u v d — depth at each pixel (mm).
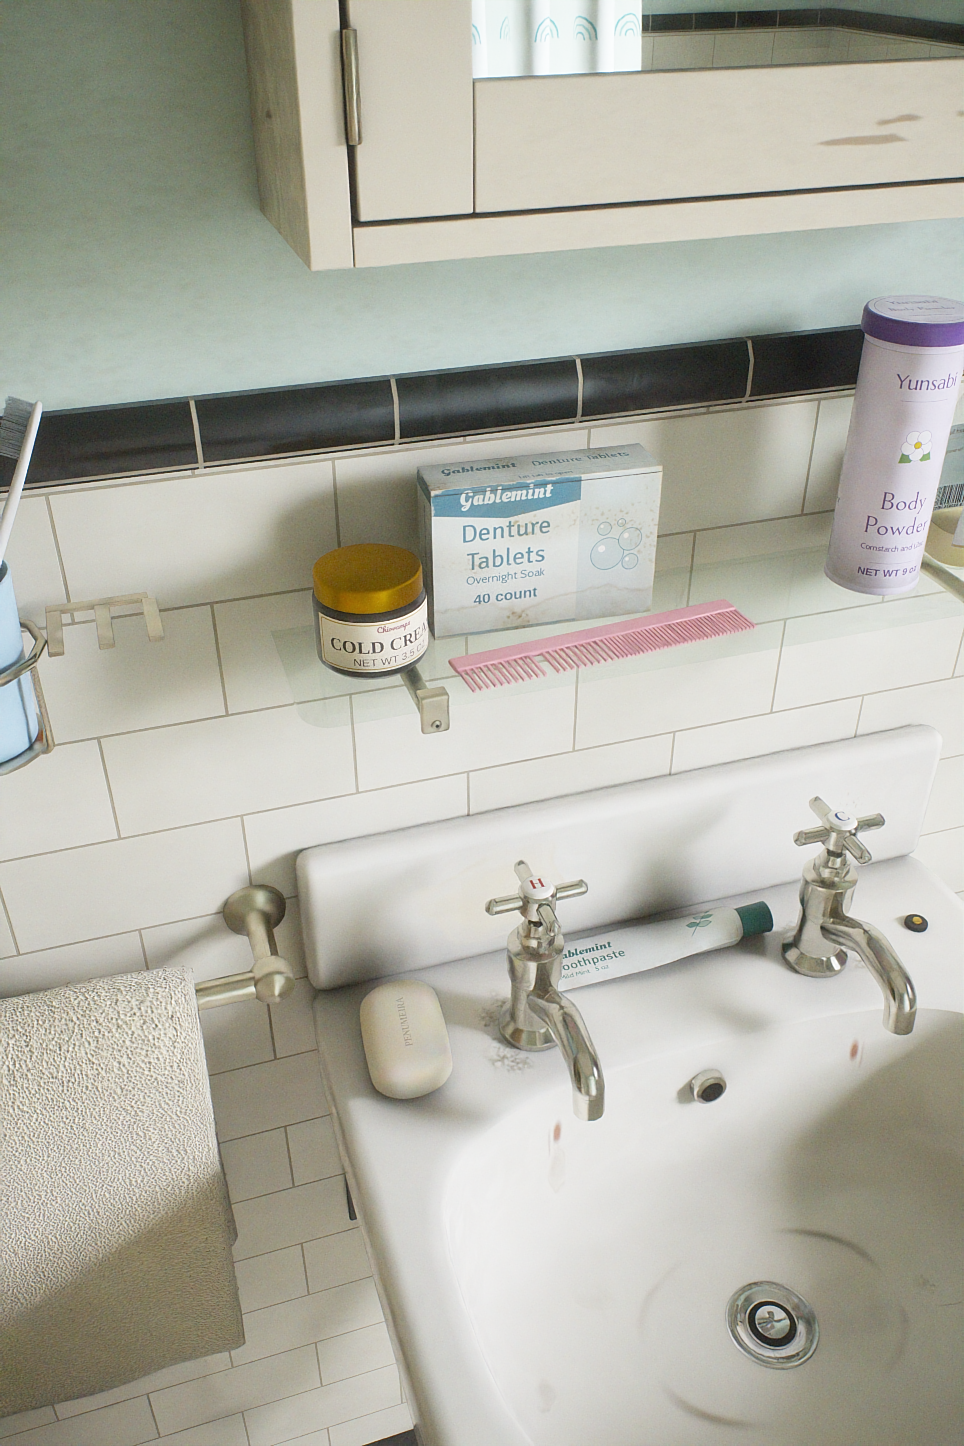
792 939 898
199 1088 763
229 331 632
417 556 736
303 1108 967
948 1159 896
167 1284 848
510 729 828
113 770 750
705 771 889
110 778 752
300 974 889
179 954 844
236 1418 1173
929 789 953
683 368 708
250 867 823
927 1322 815
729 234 554
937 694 937
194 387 642
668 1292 834
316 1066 946
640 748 873
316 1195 1030
